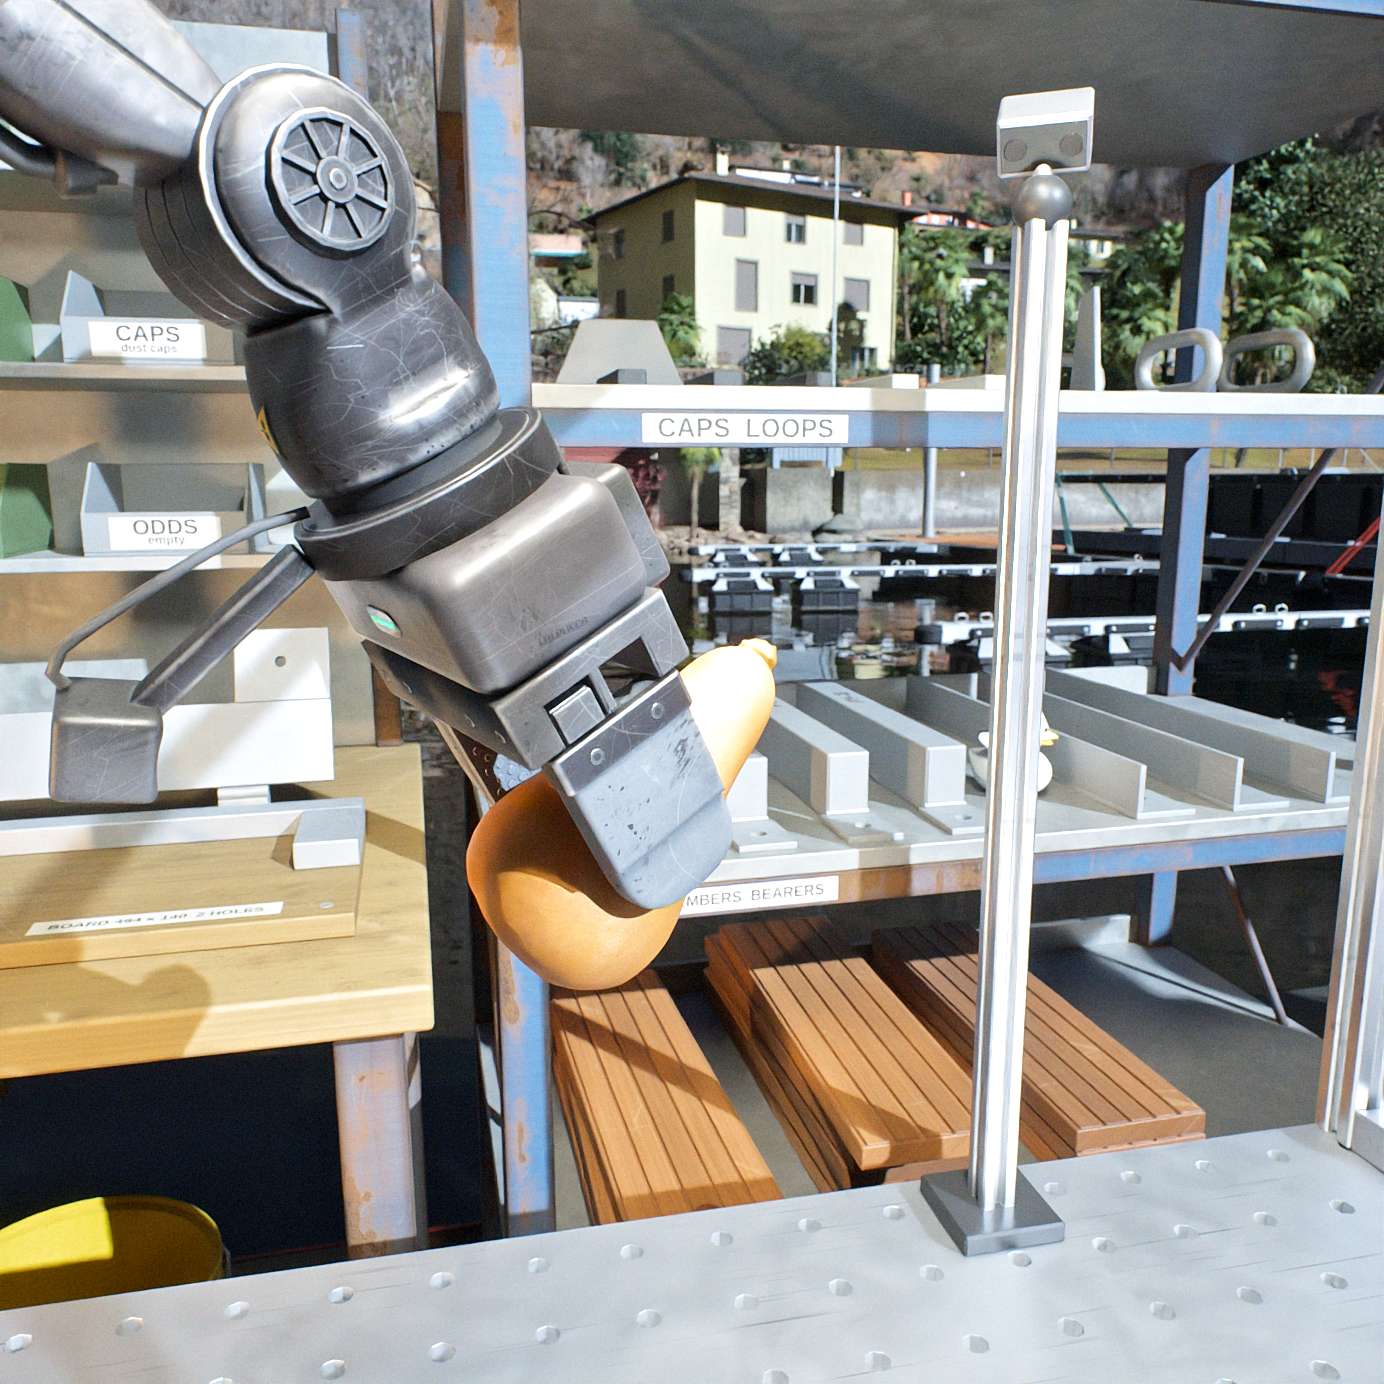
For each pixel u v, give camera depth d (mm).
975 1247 614
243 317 262
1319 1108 732
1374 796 686
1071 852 988
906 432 883
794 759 1096
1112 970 1572
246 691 994
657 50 1055
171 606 1280
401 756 1303
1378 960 687
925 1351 549
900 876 953
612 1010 1305
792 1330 562
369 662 1342
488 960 1415
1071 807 1057
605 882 312
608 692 281
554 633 268
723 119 1260
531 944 315
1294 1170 690
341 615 1325
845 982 1265
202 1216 1116
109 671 1277
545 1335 567
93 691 274
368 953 764
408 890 880
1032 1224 623
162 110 227
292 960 754
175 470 1249
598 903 311
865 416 873
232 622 277
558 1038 1274
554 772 277
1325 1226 638
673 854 306
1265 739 1134
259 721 991
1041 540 567
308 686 1006
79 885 843
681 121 1267
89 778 269
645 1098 1120
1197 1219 645
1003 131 531
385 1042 747
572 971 318
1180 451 1524
